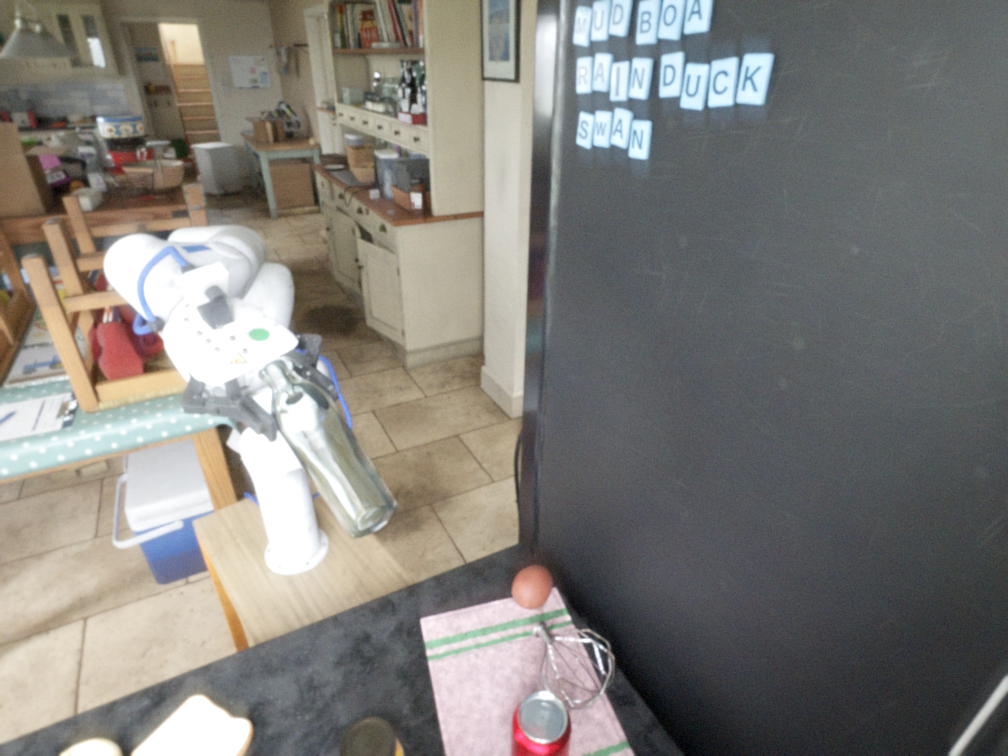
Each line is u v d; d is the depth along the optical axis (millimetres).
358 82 4429
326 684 780
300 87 6839
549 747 599
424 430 2905
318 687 776
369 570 1148
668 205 582
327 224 4682
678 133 550
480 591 919
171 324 567
